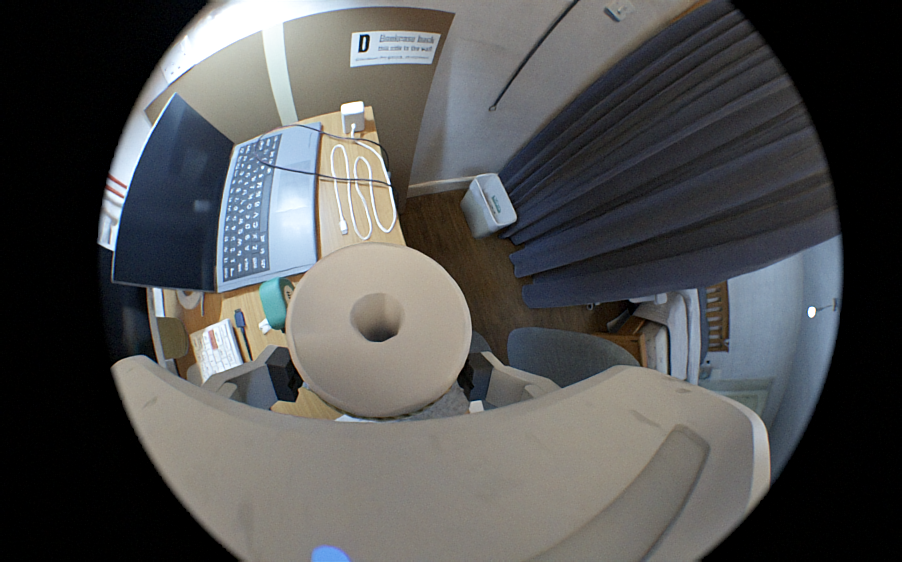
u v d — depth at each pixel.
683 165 0.405
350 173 0.322
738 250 0.269
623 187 0.611
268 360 0.051
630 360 0.252
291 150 0.267
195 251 0.137
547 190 1.007
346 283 0.077
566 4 0.209
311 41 0.176
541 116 0.753
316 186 0.295
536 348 0.415
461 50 0.363
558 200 0.819
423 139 0.713
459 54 0.376
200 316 0.161
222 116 0.168
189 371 0.112
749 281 1.026
